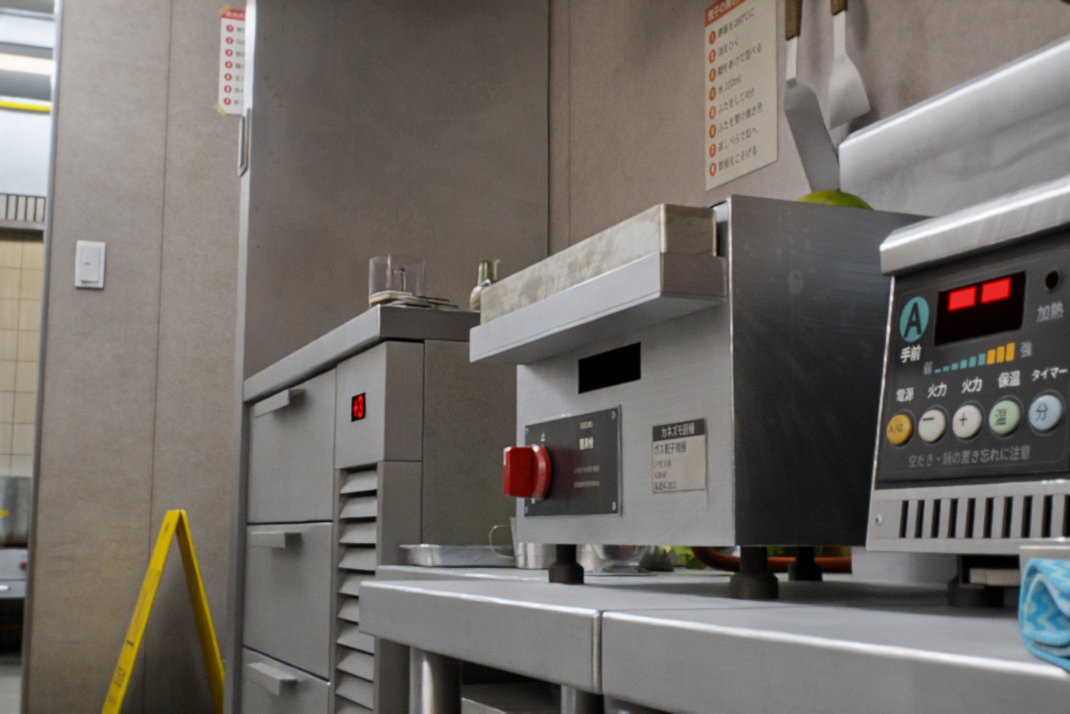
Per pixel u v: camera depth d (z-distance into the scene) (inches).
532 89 110.03
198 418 143.38
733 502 30.10
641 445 34.43
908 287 28.30
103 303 141.18
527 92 109.83
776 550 55.20
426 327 66.51
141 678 138.19
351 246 102.80
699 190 86.09
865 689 17.94
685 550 58.73
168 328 143.33
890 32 68.45
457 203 106.42
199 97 147.48
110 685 137.02
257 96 101.48
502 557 61.10
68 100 142.31
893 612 25.52
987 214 25.92
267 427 91.73
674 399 32.92
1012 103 40.18
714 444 31.01
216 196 146.88
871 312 32.05
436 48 107.33
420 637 35.74
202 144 146.99
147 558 139.79
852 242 32.08
